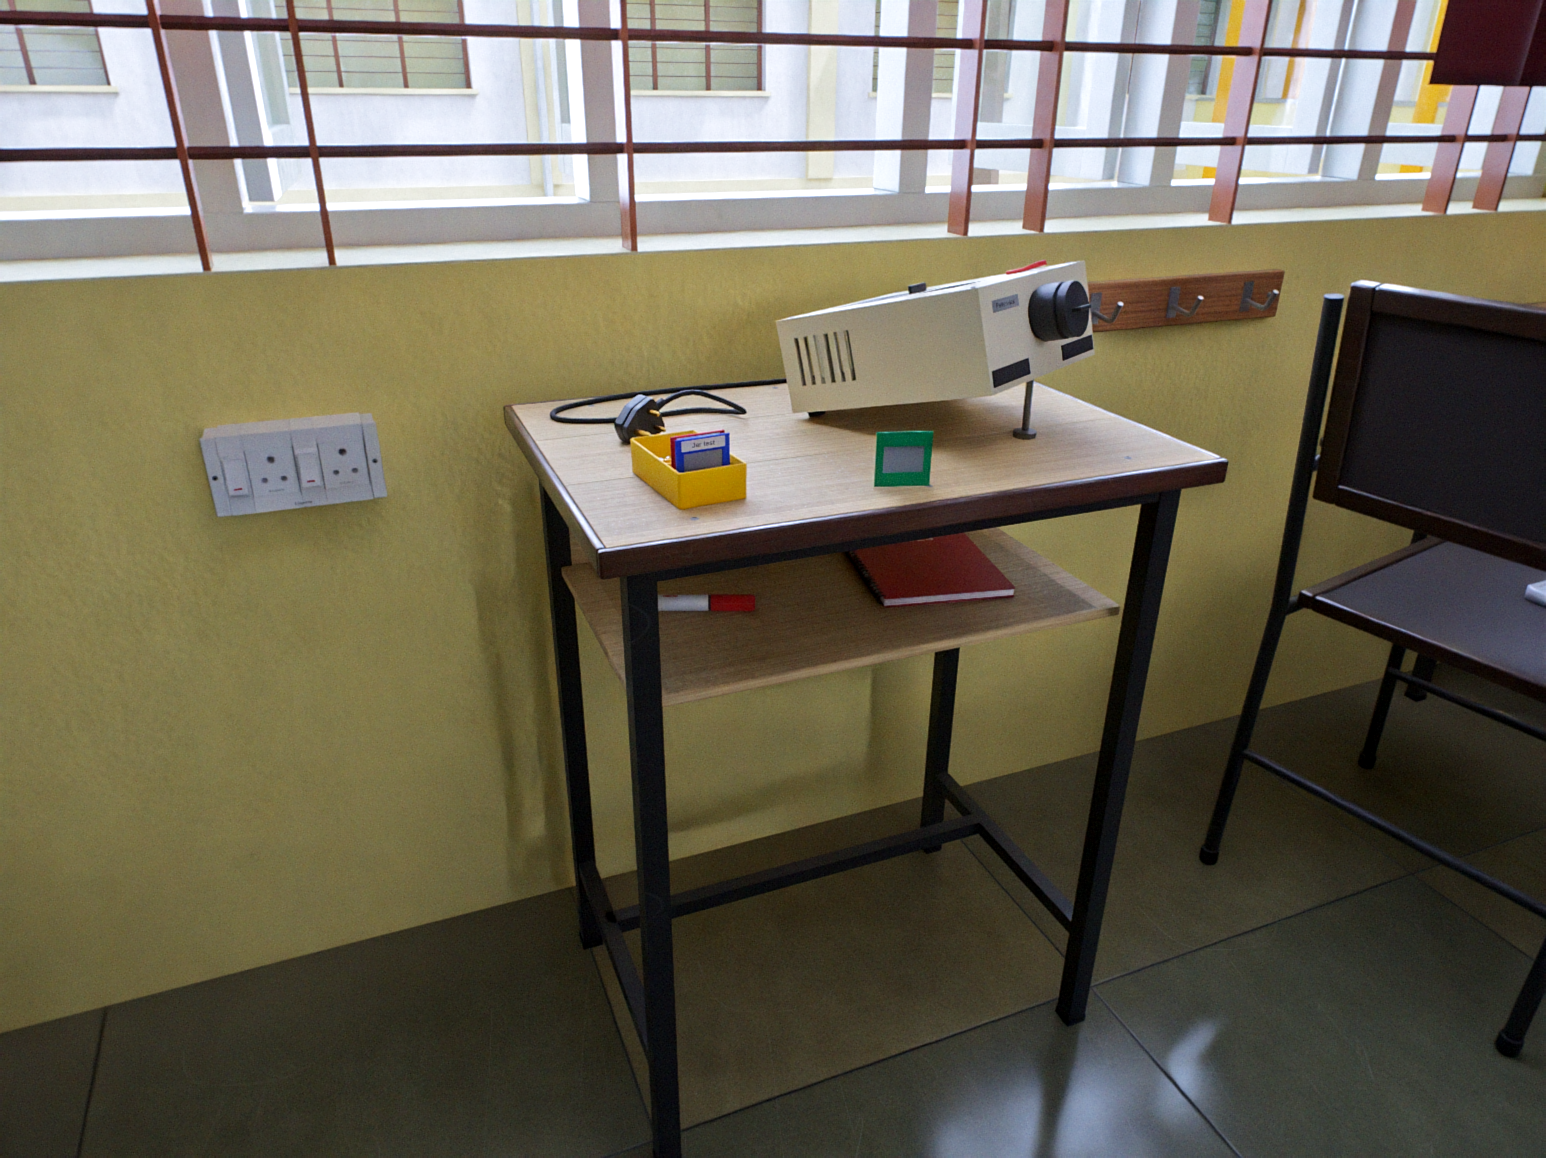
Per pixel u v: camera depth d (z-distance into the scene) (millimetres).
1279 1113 1238
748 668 1011
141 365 1092
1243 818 1738
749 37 1205
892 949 1467
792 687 1585
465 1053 1303
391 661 1325
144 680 1219
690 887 1576
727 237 1359
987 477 967
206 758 1284
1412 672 2072
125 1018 1346
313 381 1161
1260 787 1815
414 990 1392
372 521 1247
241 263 1129
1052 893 1355
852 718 1655
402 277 1153
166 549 1172
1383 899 1567
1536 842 1690
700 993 1392
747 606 1108
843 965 1439
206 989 1390
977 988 1405
